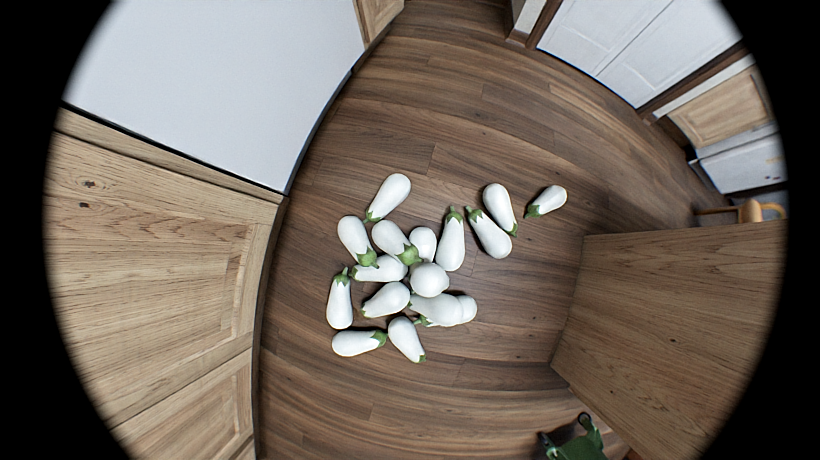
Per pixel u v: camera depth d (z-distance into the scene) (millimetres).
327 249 470
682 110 368
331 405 381
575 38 472
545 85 584
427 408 386
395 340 365
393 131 529
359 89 564
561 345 399
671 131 551
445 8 700
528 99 563
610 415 153
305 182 503
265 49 180
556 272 456
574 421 340
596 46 446
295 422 356
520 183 502
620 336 235
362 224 437
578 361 313
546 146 527
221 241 217
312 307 442
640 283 235
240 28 122
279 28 178
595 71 564
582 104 575
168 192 116
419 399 393
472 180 502
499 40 638
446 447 348
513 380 398
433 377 408
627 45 346
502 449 336
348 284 424
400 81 569
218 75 133
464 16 681
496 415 373
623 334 230
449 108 545
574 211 488
